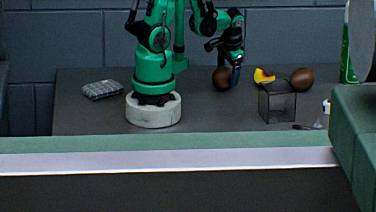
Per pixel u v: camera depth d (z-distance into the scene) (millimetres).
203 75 2850
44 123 2949
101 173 685
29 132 2956
